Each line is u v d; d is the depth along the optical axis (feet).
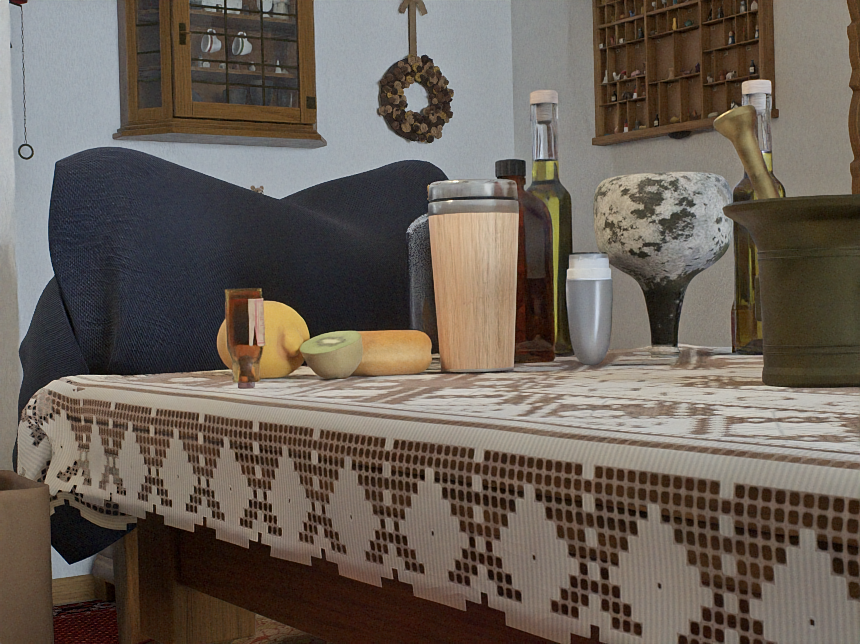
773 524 1.795
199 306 5.177
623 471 2.067
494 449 2.306
